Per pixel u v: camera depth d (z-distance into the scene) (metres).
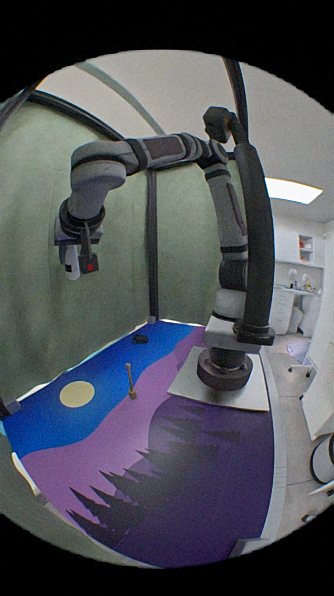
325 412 0.383
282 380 1.176
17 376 0.246
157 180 0.693
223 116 0.100
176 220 0.721
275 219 2.136
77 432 0.205
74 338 0.435
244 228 0.259
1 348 0.213
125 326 0.702
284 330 2.160
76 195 0.115
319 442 0.322
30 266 0.279
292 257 1.982
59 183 0.275
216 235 0.661
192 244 0.724
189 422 0.252
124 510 0.065
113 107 0.320
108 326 0.592
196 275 0.760
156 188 0.698
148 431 0.233
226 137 0.162
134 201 0.631
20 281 0.255
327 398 0.428
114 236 0.552
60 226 0.166
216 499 0.078
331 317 0.766
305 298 2.061
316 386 0.609
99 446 0.185
